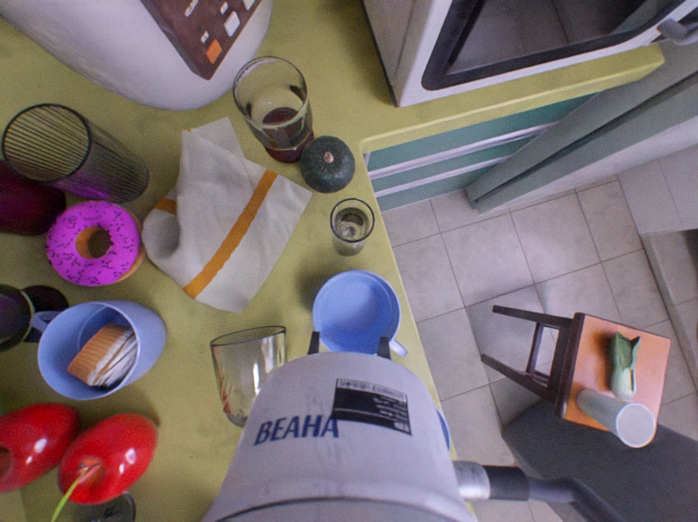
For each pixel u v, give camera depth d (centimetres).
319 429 7.8
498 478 9.1
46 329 27.8
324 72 39.1
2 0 22.4
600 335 71.1
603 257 120.1
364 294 36.6
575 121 61.2
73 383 29.2
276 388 9.7
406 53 27.9
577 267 118.9
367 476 6.8
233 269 34.6
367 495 5.5
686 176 100.9
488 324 114.1
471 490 8.8
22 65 36.3
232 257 34.7
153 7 22.6
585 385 69.8
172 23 23.9
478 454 109.5
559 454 88.2
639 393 70.6
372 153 49.2
